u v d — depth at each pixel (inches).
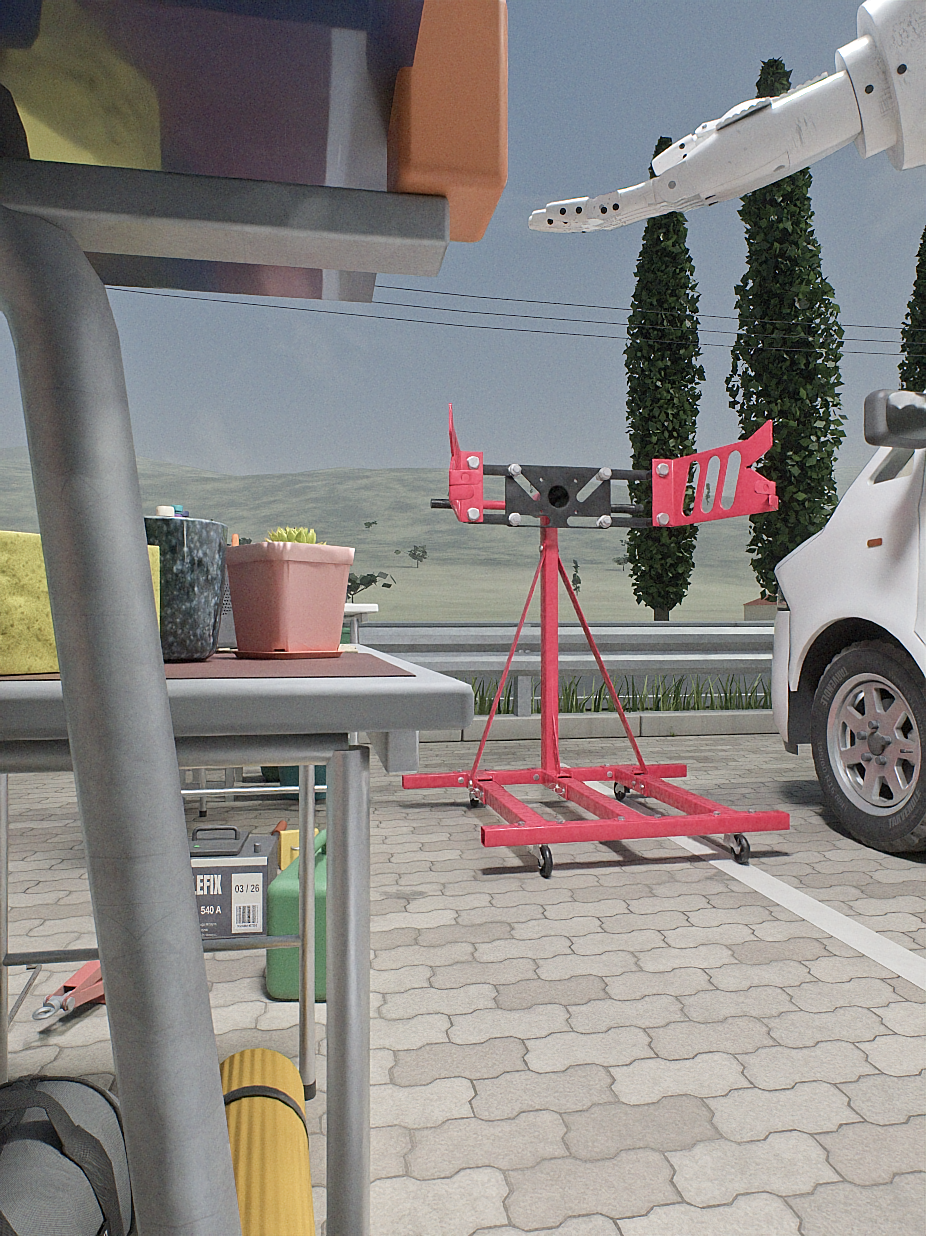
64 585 8.76
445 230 9.48
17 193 8.67
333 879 15.79
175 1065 8.91
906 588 85.91
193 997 9.12
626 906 75.33
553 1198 36.87
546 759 116.11
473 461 105.69
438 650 183.54
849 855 92.02
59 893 79.15
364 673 16.62
